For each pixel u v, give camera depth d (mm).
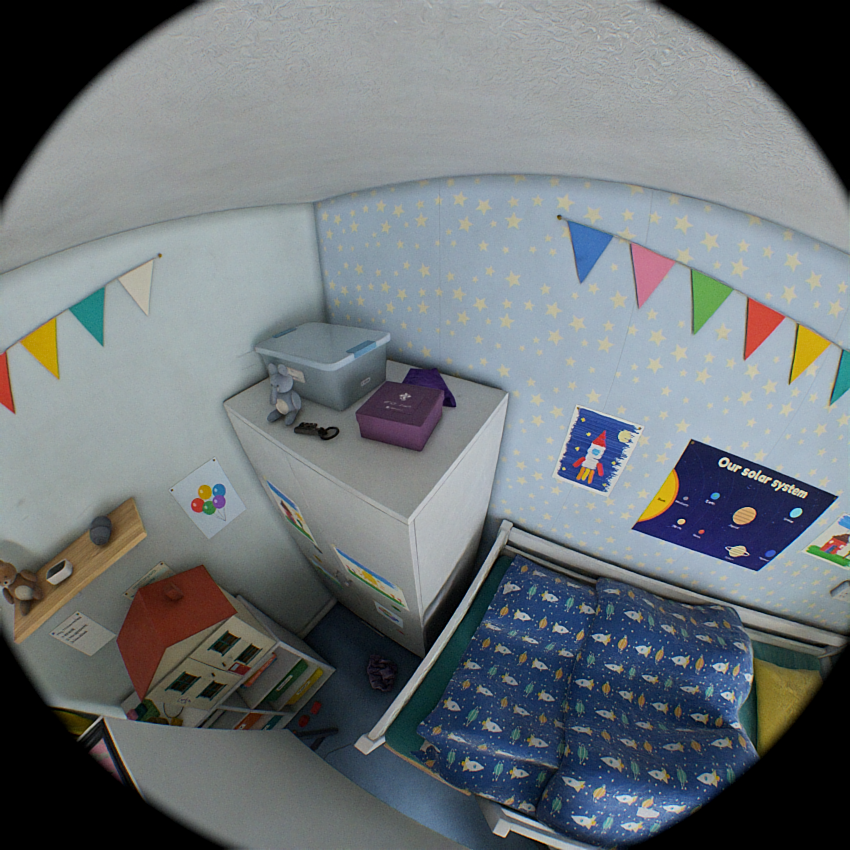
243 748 402
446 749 544
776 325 353
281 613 1370
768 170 135
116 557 456
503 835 269
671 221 407
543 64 120
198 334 712
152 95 85
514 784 432
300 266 944
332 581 1408
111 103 69
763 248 307
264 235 773
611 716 530
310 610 1615
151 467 669
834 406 306
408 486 563
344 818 330
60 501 413
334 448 657
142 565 658
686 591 770
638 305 546
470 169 516
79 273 358
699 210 358
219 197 461
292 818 248
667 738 389
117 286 456
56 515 401
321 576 1542
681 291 469
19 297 247
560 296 645
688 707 457
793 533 460
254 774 327
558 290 640
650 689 569
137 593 583
